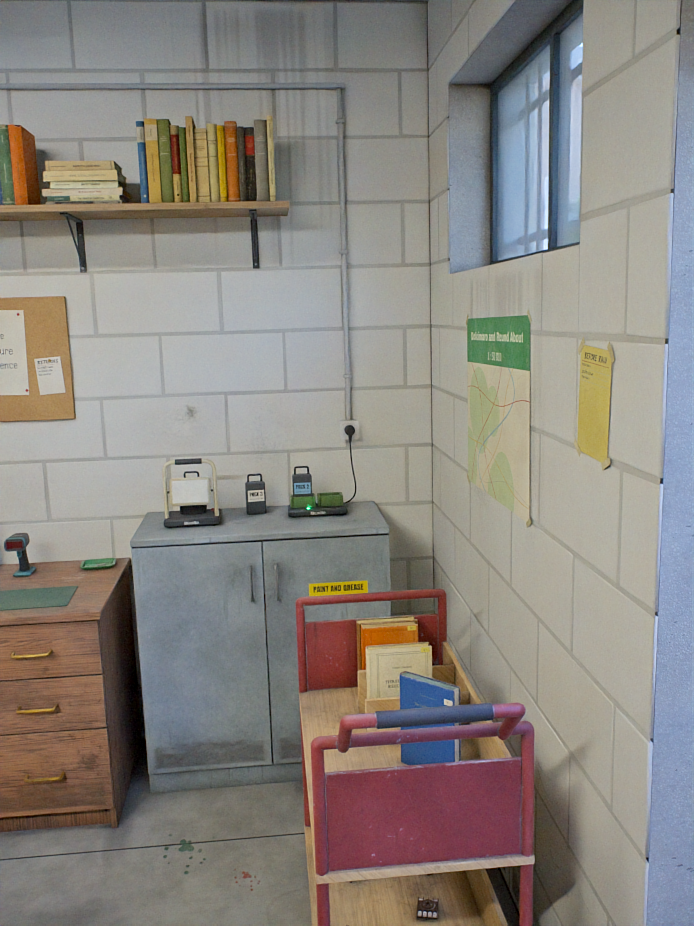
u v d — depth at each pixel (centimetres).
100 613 257.8
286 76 294.0
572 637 178.3
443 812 157.7
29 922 231.6
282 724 291.2
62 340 300.2
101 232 296.8
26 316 297.5
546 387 187.1
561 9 205.8
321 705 224.5
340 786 154.7
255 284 305.2
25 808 267.2
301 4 290.4
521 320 201.9
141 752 320.7
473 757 196.3
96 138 291.4
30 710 258.0
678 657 140.6
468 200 278.2
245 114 294.8
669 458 134.4
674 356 131.5
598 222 154.3
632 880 152.5
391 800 156.2
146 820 277.2
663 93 127.5
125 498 313.9
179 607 280.3
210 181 274.5
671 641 140.0
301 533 279.7
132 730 308.5
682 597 138.8
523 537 209.7
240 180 274.6
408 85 298.6
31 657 258.9
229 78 292.2
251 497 303.4
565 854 188.8
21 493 309.6
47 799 267.4
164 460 312.9
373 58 295.9
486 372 236.4
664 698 141.7
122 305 301.7
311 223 303.5
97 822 275.6
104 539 315.7
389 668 204.9
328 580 283.9
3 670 258.7
